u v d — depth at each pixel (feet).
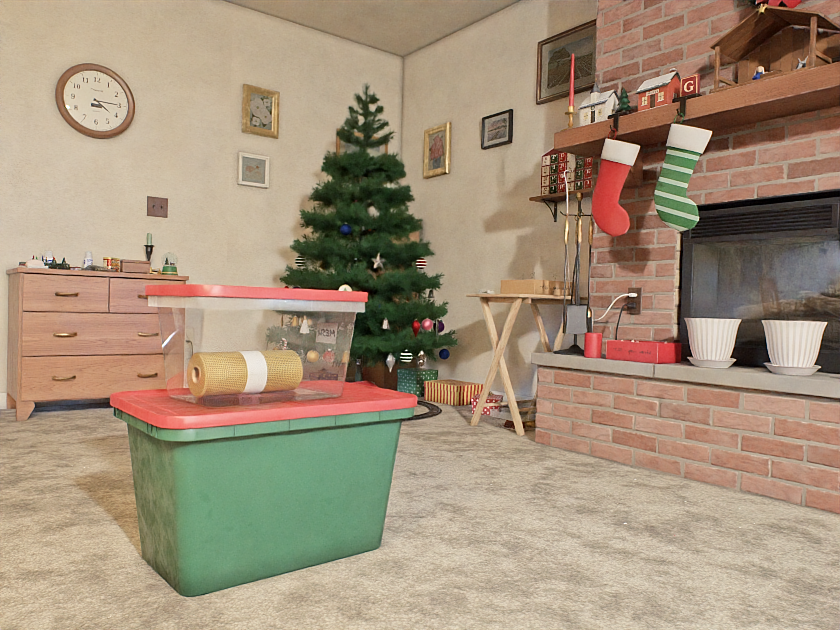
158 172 12.685
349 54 15.194
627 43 9.433
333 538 4.885
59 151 11.648
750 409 7.139
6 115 11.150
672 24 8.880
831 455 6.502
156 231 12.693
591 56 11.588
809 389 6.606
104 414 10.937
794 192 7.620
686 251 8.720
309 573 4.683
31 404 10.246
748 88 7.327
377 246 11.198
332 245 11.126
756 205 8.375
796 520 6.220
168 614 4.008
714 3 8.417
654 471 8.052
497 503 6.511
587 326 9.286
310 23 14.324
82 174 11.882
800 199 7.870
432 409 12.387
